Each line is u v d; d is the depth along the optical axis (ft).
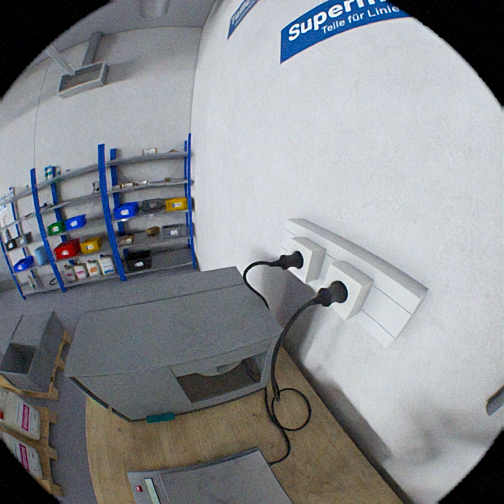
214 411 1.341
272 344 1.109
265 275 2.441
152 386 0.863
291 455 0.968
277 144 1.634
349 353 1.232
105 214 5.971
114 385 0.736
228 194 3.297
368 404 1.001
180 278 1.515
